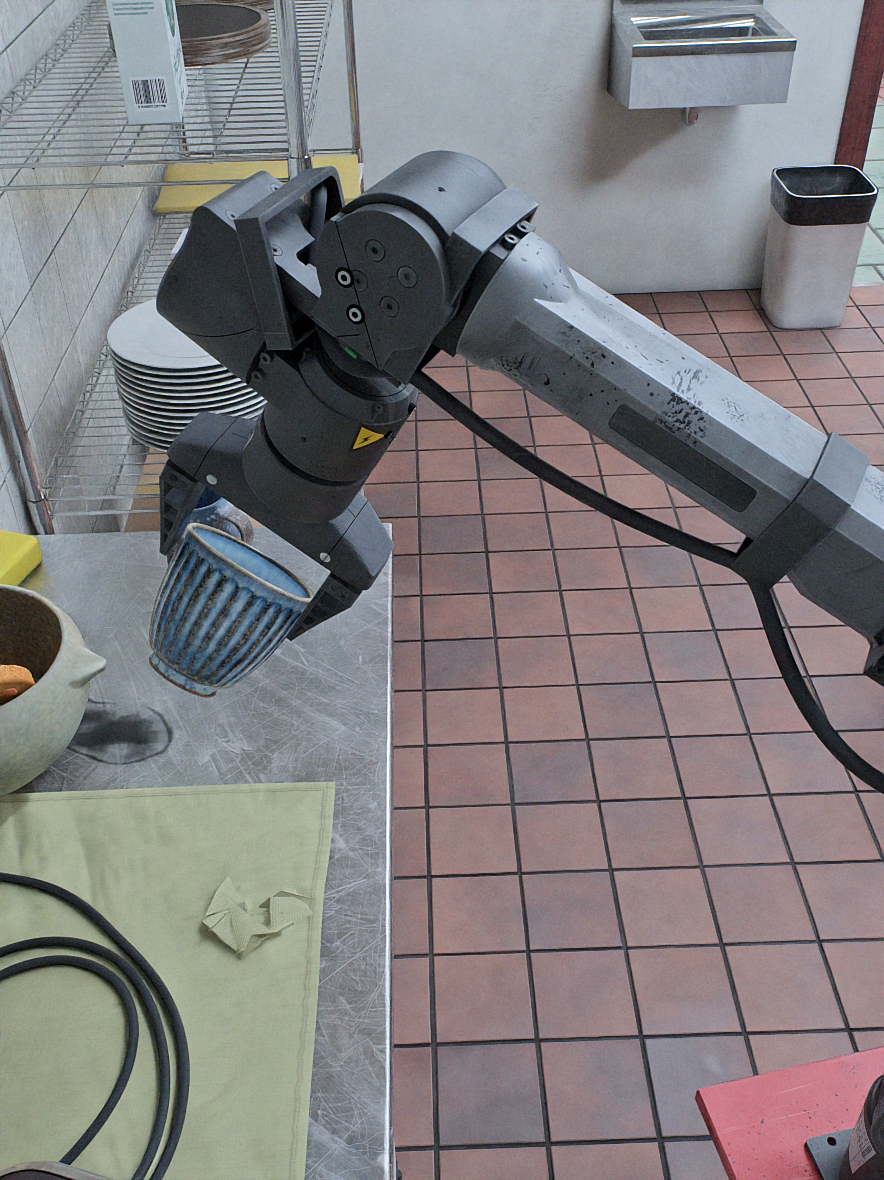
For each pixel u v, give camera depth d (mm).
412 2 3374
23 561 1229
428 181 447
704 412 441
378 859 939
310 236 500
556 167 3670
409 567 2764
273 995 844
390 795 994
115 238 2375
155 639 664
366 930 886
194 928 891
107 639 1162
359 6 3376
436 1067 1780
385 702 1081
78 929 893
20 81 1767
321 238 449
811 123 3612
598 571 2734
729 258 3869
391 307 455
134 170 2559
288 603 654
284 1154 754
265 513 586
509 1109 1722
